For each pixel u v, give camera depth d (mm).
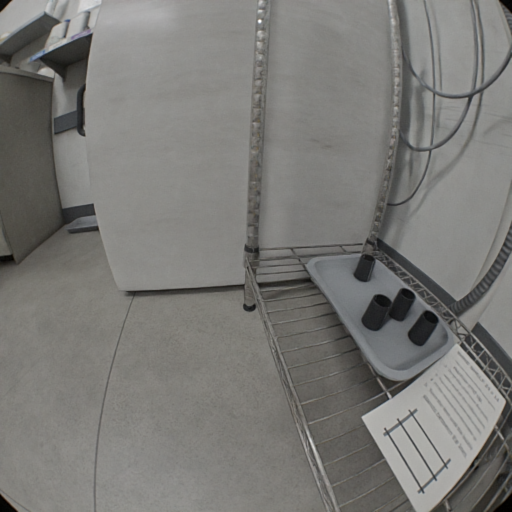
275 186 431
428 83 312
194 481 162
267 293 550
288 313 487
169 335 404
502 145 179
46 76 431
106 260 639
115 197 365
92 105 257
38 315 358
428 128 375
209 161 378
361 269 335
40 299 410
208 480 167
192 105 316
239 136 365
